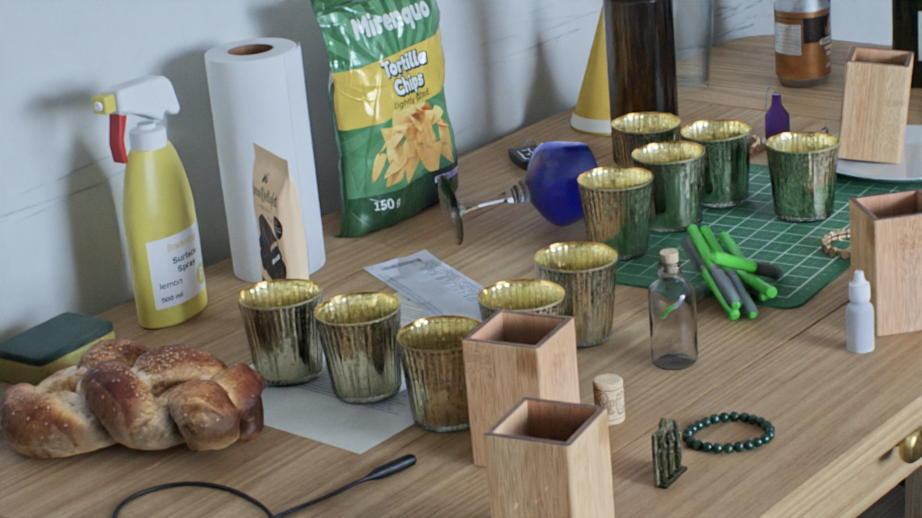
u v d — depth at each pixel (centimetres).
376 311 172.0
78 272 194.3
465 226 208.8
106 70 192.8
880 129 212.0
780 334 175.5
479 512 149.1
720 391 165.5
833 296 182.6
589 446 137.1
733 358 171.5
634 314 182.9
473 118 236.0
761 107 239.7
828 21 244.3
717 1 271.2
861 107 211.8
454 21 230.6
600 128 233.9
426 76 209.6
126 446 165.2
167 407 161.0
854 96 211.6
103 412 160.1
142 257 186.1
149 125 184.9
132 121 196.4
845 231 194.9
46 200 189.9
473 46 233.9
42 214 189.8
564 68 247.8
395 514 150.0
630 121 214.8
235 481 157.4
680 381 168.0
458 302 188.5
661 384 167.8
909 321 173.2
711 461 153.8
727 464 153.1
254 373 165.4
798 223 200.5
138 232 185.2
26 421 161.4
